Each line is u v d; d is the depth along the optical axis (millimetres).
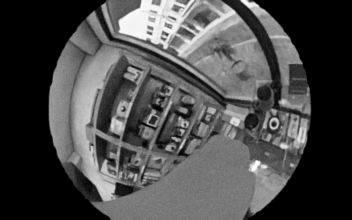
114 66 547
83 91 667
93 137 574
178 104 1330
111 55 783
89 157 759
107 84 576
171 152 1056
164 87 838
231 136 65
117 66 601
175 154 955
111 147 676
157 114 903
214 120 1103
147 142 1003
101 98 554
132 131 1082
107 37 489
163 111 869
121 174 959
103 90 546
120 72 746
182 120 959
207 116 1232
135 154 966
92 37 292
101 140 740
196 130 1128
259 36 140
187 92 1352
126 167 886
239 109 668
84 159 665
